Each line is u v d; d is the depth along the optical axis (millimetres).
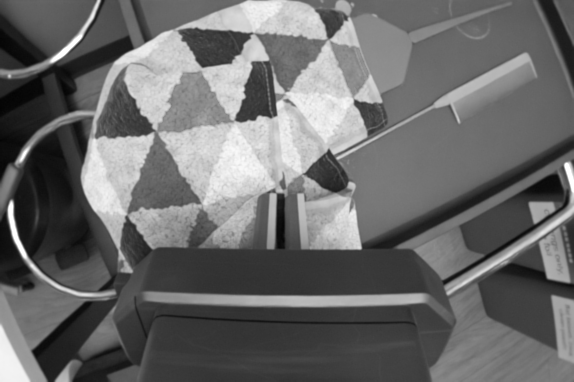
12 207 279
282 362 107
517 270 1082
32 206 667
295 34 264
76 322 506
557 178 877
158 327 115
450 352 1221
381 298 124
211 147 235
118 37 948
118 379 860
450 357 1221
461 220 288
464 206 301
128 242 233
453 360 1223
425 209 309
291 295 124
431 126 311
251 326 117
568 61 335
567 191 325
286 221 182
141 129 225
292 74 268
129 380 864
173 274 130
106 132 227
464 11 321
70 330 475
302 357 108
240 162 239
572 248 747
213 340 112
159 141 229
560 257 795
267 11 258
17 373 276
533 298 953
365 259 138
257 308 123
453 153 315
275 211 187
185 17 279
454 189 314
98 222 850
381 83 297
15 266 671
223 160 236
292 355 109
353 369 105
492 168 322
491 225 1046
